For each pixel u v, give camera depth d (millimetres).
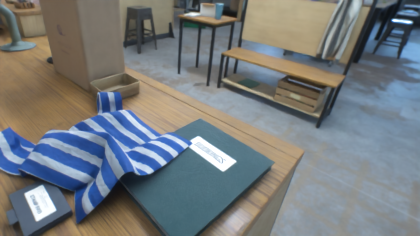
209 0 8059
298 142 2076
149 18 3942
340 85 2328
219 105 2587
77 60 753
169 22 4889
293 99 2459
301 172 1765
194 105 729
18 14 1225
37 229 358
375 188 1660
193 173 457
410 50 4874
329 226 1395
